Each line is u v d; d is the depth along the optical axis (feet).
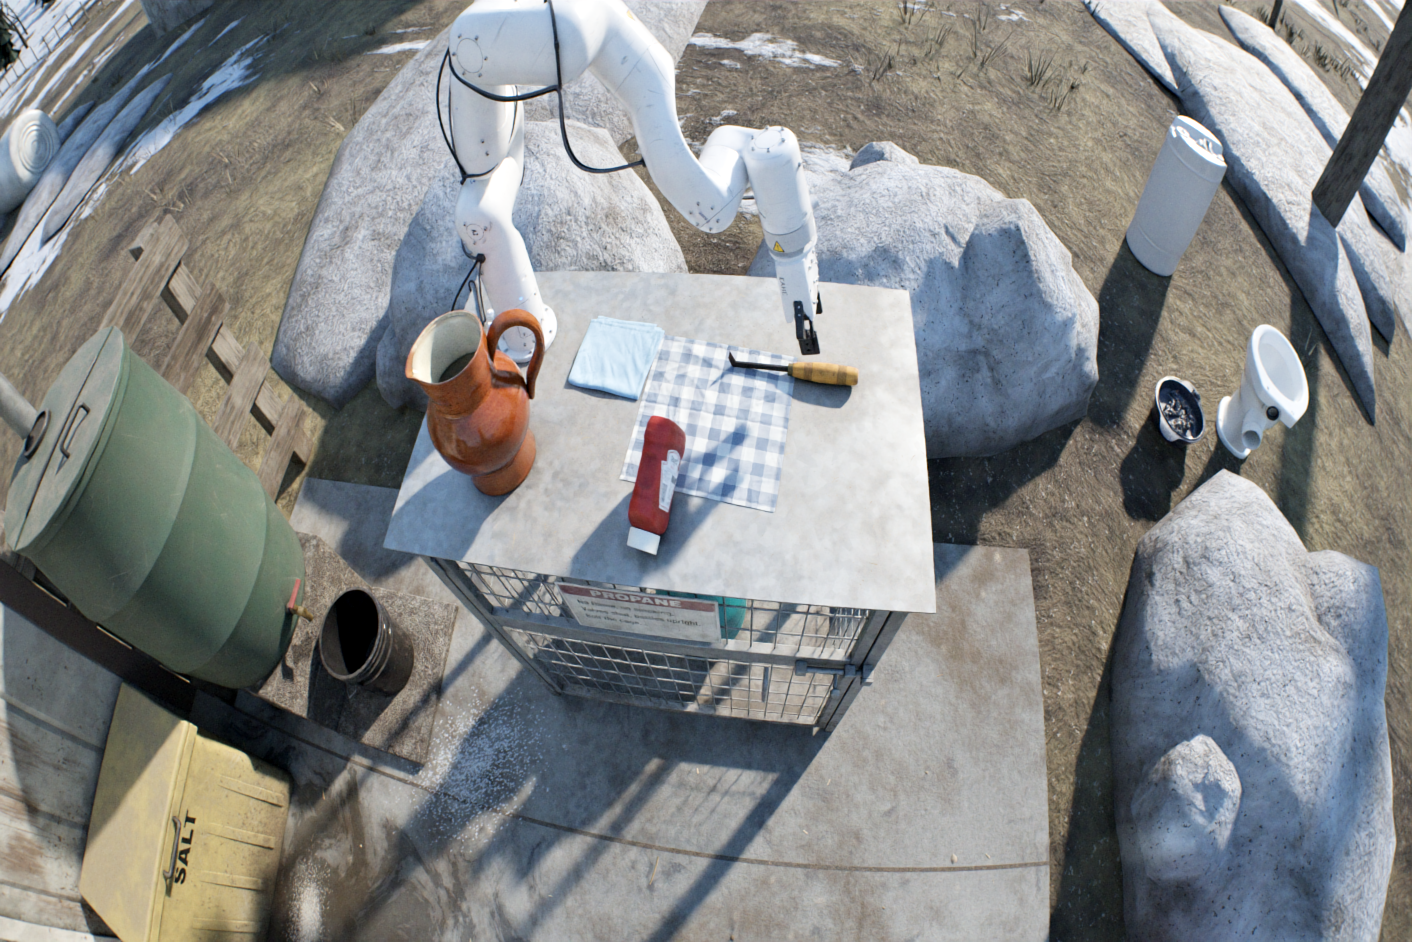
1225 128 9.623
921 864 4.859
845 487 3.026
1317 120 10.650
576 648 5.855
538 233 5.953
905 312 3.545
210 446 3.840
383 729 5.557
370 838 5.116
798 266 2.577
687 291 3.707
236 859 4.253
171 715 3.792
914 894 4.741
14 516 2.299
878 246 6.072
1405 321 7.716
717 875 4.968
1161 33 11.692
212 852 3.933
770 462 3.113
